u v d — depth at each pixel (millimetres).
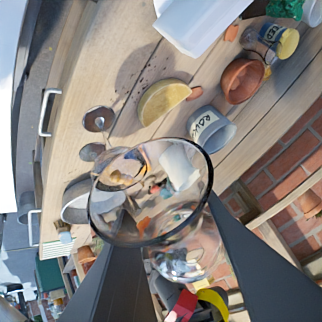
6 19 146
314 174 326
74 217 584
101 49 263
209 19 186
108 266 69
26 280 4299
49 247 780
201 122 474
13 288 4046
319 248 458
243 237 54
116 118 395
